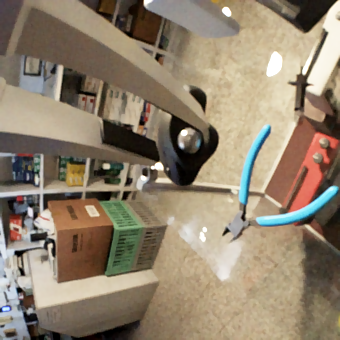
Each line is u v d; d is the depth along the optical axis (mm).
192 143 210
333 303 734
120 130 84
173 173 257
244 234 1167
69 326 1859
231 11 797
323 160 216
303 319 876
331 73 166
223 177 1233
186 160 229
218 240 1353
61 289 1700
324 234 455
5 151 62
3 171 1577
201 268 1527
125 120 1574
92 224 1523
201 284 1545
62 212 1561
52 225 1430
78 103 1336
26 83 1211
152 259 2036
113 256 1758
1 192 1486
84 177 1773
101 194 2210
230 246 1271
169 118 214
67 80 1278
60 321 1740
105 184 1970
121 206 1875
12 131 55
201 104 210
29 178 1641
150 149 93
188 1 113
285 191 542
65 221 1480
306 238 839
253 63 838
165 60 1306
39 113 63
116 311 2048
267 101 854
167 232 1831
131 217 1762
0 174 1580
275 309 1025
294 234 893
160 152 261
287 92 744
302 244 861
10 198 1765
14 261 1817
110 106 1537
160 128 235
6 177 1624
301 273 879
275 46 694
